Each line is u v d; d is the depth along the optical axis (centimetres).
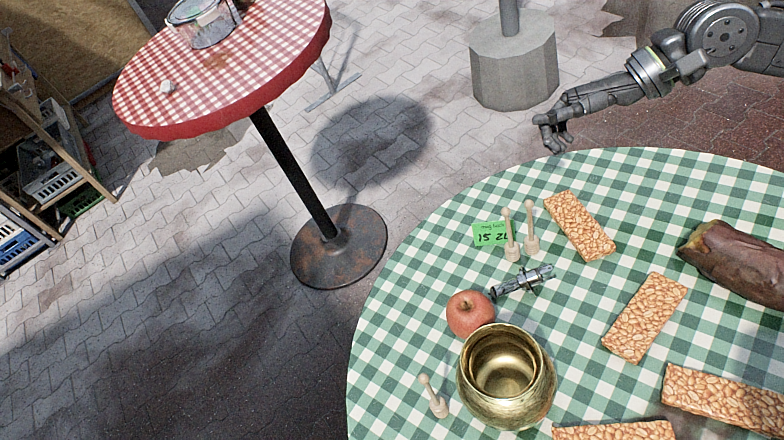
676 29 56.9
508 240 66.5
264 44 134.8
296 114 297.4
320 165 260.5
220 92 126.1
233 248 242.7
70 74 377.0
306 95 306.6
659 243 64.0
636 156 73.4
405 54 299.4
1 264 287.0
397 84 283.0
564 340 60.2
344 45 329.4
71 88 382.6
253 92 121.3
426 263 73.6
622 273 63.1
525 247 68.4
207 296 228.6
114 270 261.5
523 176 77.9
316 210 198.8
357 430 61.6
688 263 61.2
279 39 133.7
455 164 229.7
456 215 77.4
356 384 65.4
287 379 188.5
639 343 56.0
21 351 246.1
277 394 185.9
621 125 212.5
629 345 56.2
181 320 224.4
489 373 60.1
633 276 62.4
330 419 173.3
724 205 64.3
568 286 64.3
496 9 297.9
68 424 208.7
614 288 62.2
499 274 68.6
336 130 274.9
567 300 63.2
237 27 147.3
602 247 64.6
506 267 68.9
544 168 77.6
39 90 371.7
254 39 138.6
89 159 332.4
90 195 301.1
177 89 134.8
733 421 48.9
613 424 51.9
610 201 70.1
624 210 68.5
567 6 277.0
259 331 206.8
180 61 145.4
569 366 58.2
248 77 126.2
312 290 211.1
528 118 232.9
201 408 192.8
